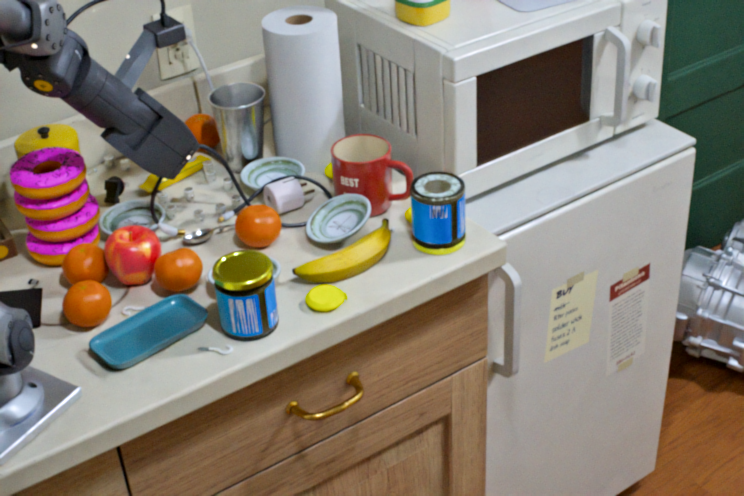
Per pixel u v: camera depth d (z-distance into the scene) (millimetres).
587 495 2215
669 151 1875
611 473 2233
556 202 1757
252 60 1889
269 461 1513
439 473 1766
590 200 1797
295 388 1480
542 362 1916
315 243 1583
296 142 1722
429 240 1533
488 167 1740
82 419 1298
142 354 1372
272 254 1565
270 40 1643
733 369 2674
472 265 1538
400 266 1527
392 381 1588
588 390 2042
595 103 1823
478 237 1576
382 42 1737
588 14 1722
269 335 1415
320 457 1571
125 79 1465
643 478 2396
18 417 1270
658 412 2236
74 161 1522
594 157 1866
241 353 1388
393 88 1760
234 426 1444
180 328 1425
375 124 1846
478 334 1656
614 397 2107
